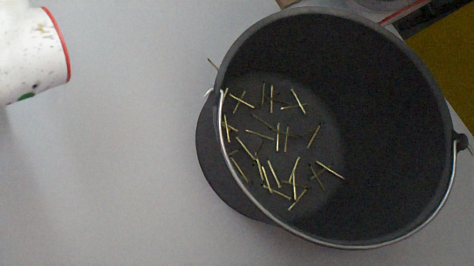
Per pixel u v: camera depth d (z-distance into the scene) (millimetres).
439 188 603
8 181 858
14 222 834
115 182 857
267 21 683
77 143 882
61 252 817
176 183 857
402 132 713
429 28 1741
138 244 821
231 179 654
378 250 818
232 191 694
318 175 854
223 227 831
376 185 734
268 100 894
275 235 826
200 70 931
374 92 760
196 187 854
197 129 880
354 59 757
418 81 669
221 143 613
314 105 897
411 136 693
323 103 890
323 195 839
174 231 829
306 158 864
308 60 830
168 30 960
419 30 1910
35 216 837
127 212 839
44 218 836
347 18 687
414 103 686
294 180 838
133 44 950
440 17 1930
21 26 466
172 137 885
